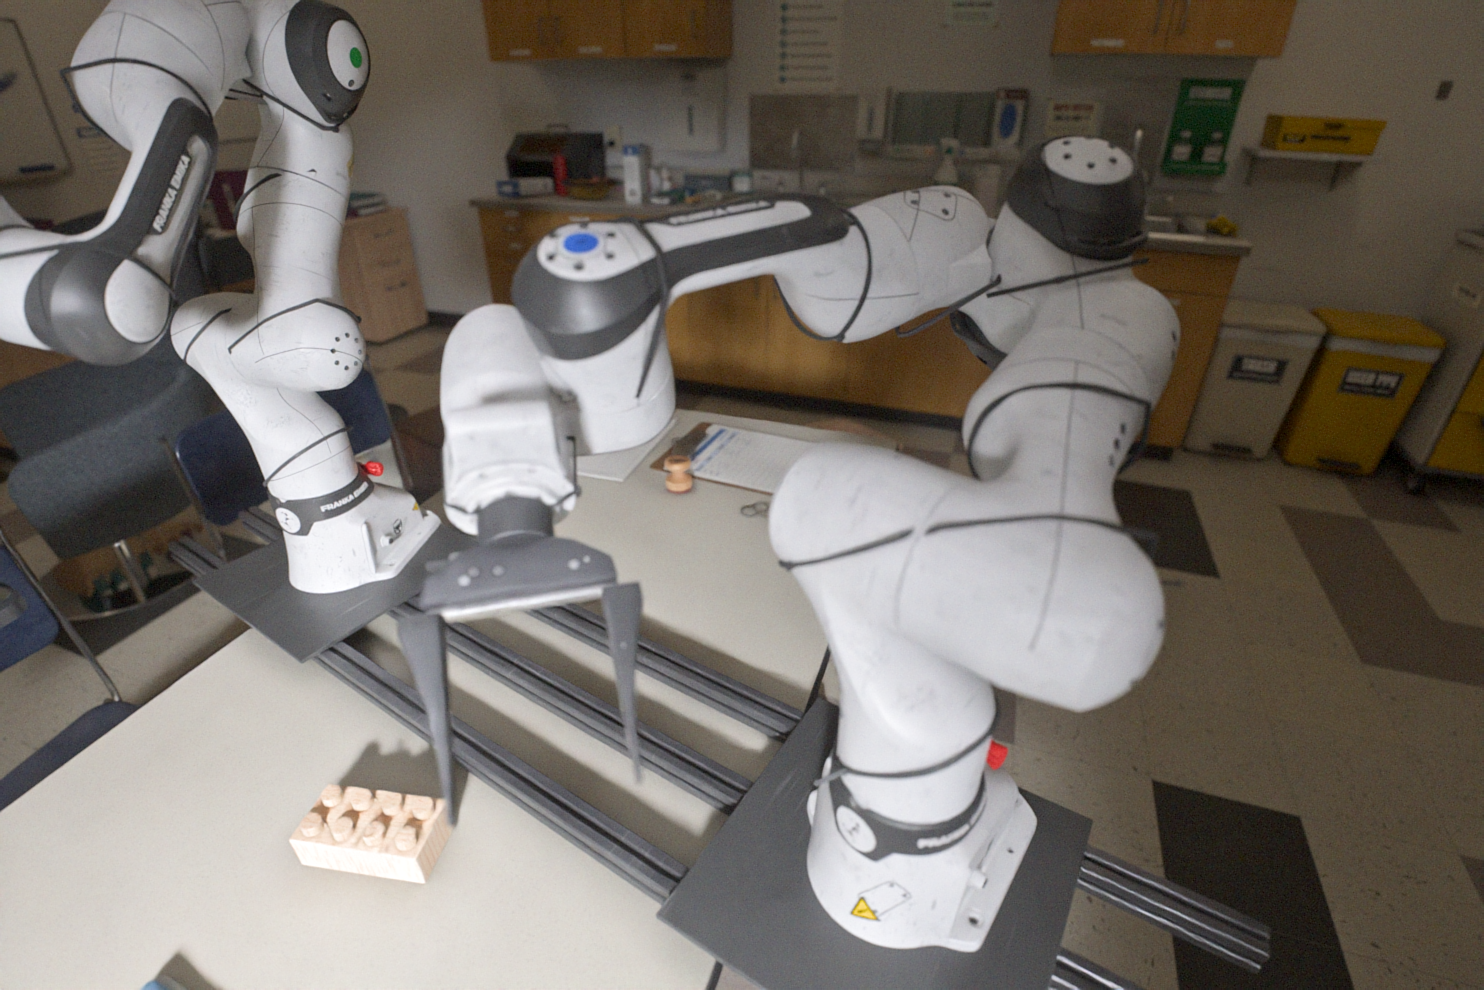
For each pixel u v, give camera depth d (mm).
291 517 915
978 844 552
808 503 462
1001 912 588
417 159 4104
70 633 1191
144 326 572
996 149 2997
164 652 1978
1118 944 1292
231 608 937
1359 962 1247
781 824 663
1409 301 2795
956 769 482
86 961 581
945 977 545
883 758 488
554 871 661
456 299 4493
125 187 572
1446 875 1382
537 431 444
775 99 3285
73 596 2179
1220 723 1742
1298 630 2034
